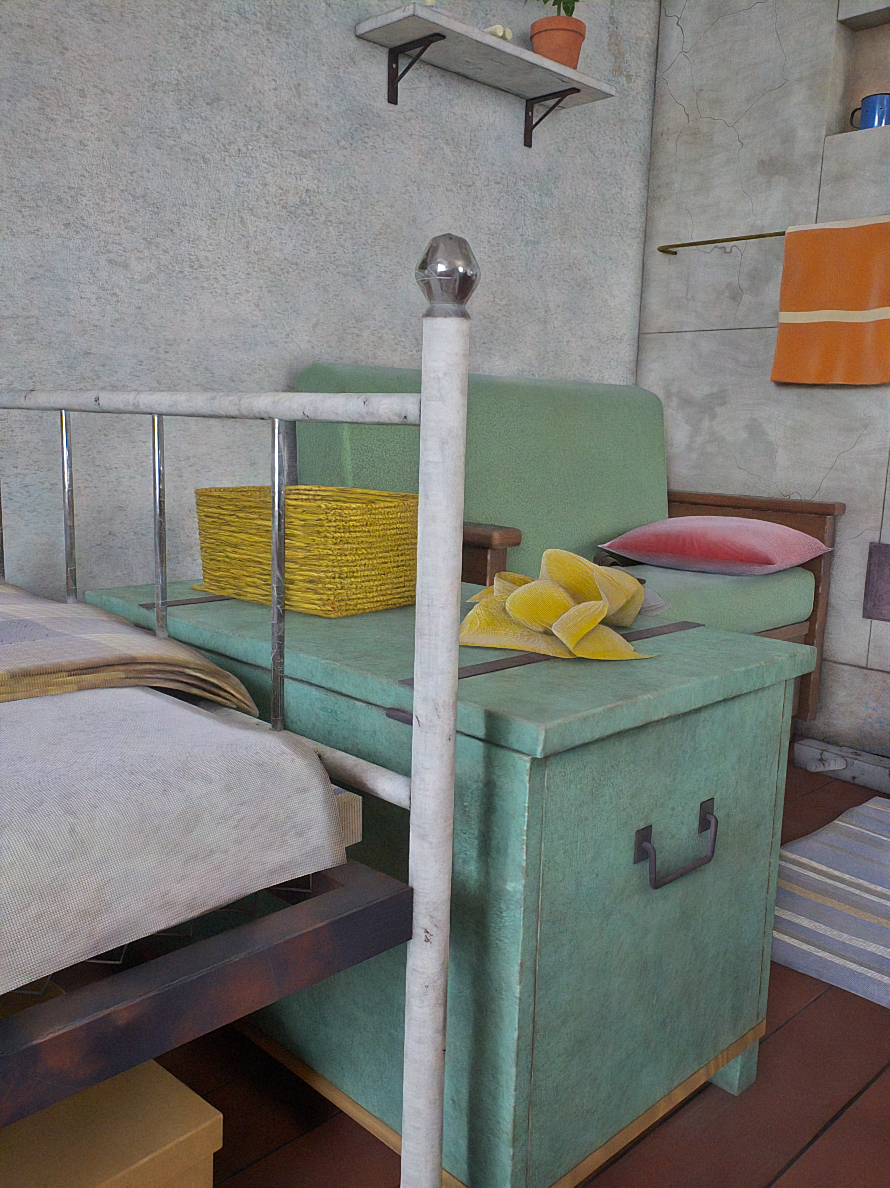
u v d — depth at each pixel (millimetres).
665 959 1021
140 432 1828
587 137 2554
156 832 616
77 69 1666
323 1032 1062
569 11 2355
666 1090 1059
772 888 1169
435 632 708
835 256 2308
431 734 720
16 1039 556
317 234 2031
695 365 2701
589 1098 957
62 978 1390
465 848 884
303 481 2013
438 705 717
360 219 2099
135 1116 822
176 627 1192
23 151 1626
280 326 2001
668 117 2688
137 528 1849
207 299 1883
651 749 948
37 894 560
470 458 2150
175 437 1877
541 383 2363
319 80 1985
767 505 2489
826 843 1900
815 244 2335
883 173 2326
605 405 2476
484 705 858
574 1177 957
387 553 1250
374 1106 1013
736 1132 1131
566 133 2498
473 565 1622
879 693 2434
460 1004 909
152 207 1785
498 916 864
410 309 2228
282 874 665
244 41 1863
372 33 2007
